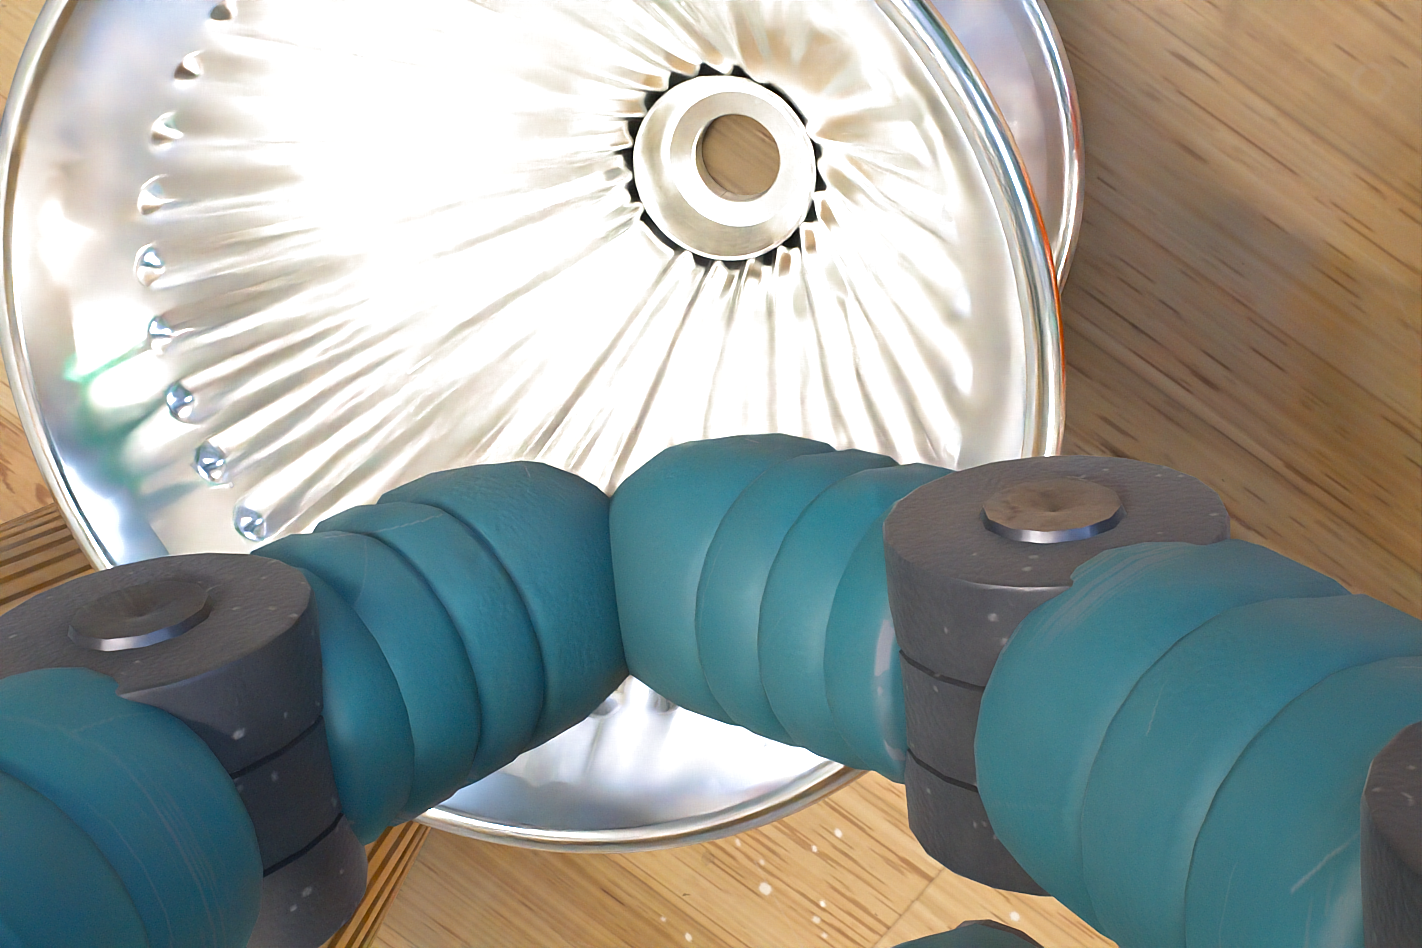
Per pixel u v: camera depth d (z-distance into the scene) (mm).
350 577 102
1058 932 334
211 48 229
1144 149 284
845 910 345
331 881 99
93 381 238
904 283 240
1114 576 89
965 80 189
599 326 286
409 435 265
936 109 194
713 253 297
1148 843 80
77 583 103
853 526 102
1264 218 283
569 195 286
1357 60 272
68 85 221
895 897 341
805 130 286
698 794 230
